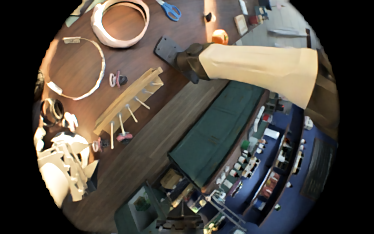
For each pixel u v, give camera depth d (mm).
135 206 1325
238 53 133
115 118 244
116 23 170
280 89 99
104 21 148
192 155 1359
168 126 1501
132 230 916
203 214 1187
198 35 329
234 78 163
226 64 149
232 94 1744
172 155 1506
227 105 1634
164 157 1637
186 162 1329
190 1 253
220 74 182
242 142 1122
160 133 1449
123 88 245
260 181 1131
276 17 732
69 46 117
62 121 157
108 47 185
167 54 275
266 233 600
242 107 1456
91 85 190
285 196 798
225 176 1218
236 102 1579
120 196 1283
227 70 157
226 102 1689
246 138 1252
